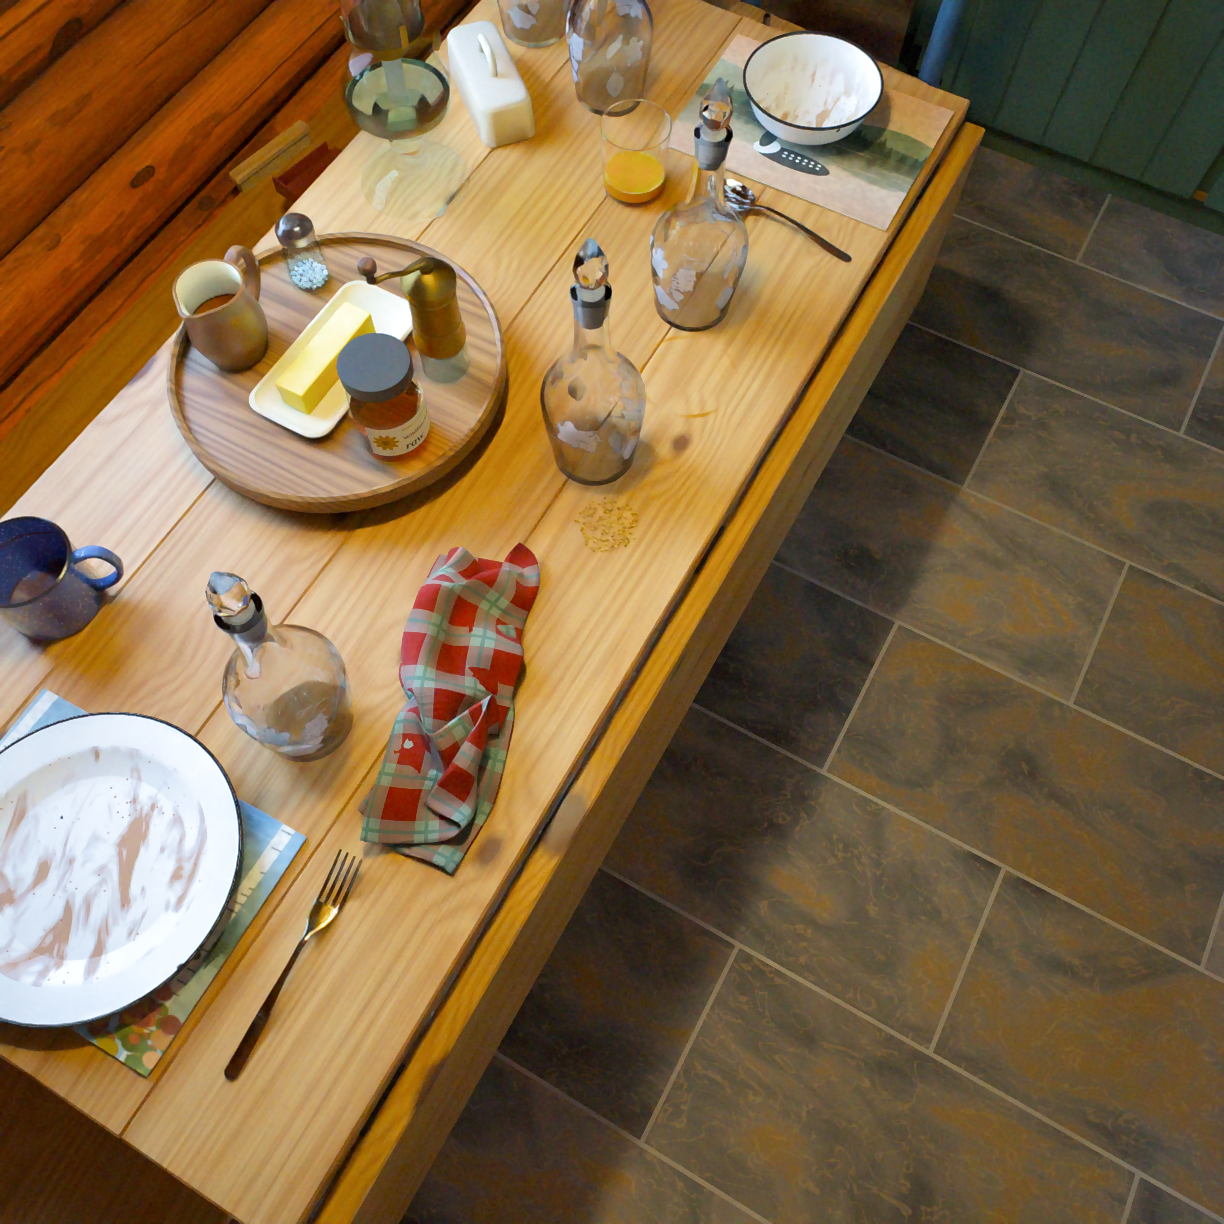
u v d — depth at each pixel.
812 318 1.204
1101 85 2.063
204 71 1.587
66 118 1.391
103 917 0.916
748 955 1.636
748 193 1.272
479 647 0.986
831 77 1.330
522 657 0.997
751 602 1.888
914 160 1.300
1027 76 2.120
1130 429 2.046
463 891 0.935
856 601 1.891
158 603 1.050
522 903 0.959
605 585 1.061
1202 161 2.084
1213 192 2.121
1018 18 2.040
